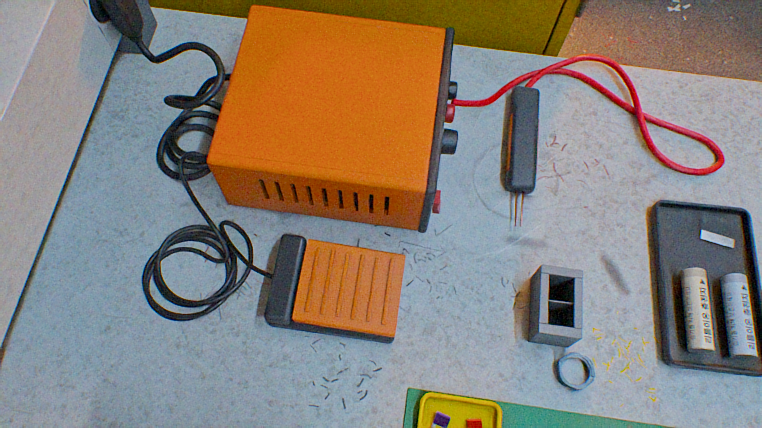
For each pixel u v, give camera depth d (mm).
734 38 1554
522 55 589
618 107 567
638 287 498
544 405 460
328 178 441
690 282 479
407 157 447
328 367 470
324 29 493
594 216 522
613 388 466
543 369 471
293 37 489
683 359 472
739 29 1566
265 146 449
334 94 468
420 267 503
